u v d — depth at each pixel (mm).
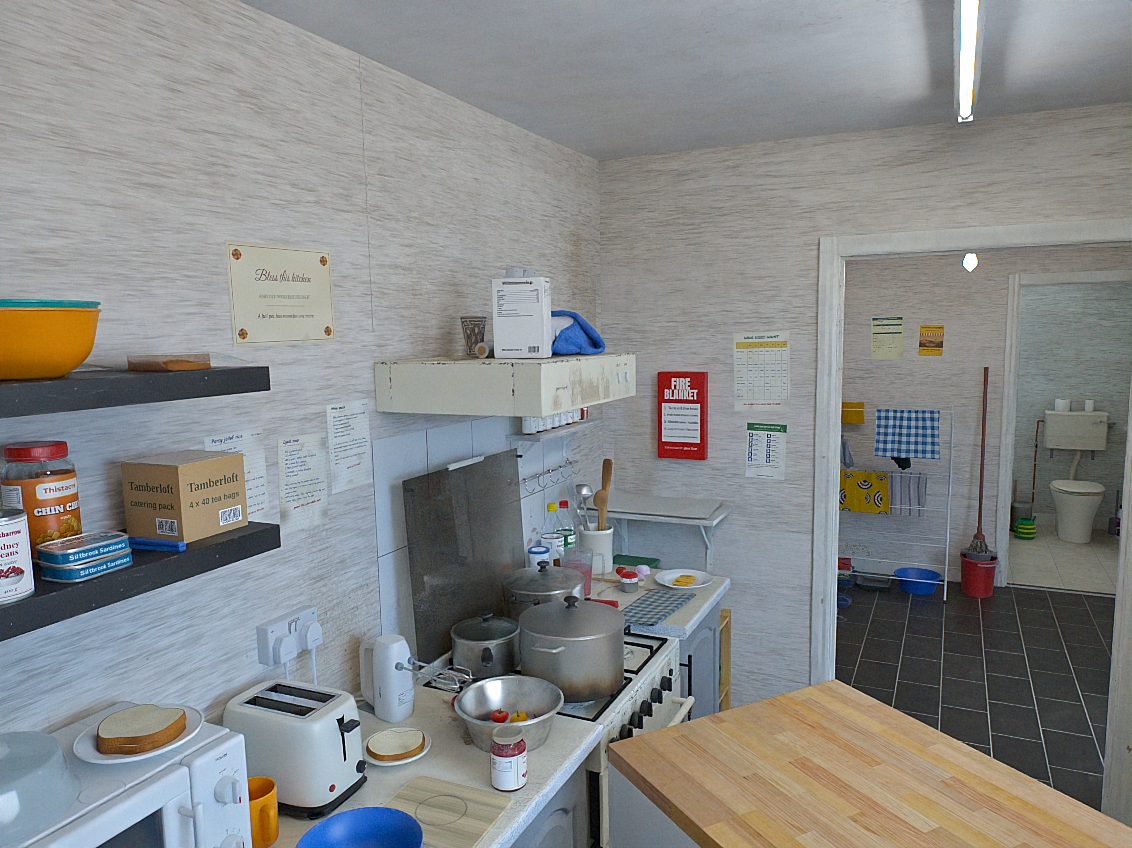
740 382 3079
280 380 1739
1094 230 2530
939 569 5646
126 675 1439
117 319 1397
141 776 1174
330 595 1906
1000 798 1489
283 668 1780
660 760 1639
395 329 2088
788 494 3054
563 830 1753
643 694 2122
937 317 5466
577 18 1729
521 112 2455
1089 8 1737
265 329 1694
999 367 5344
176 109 1486
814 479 3006
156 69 1446
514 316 2020
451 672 1797
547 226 2834
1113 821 1416
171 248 1487
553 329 2203
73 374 1229
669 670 2313
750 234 2995
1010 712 3742
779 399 3023
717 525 3190
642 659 2276
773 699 1895
